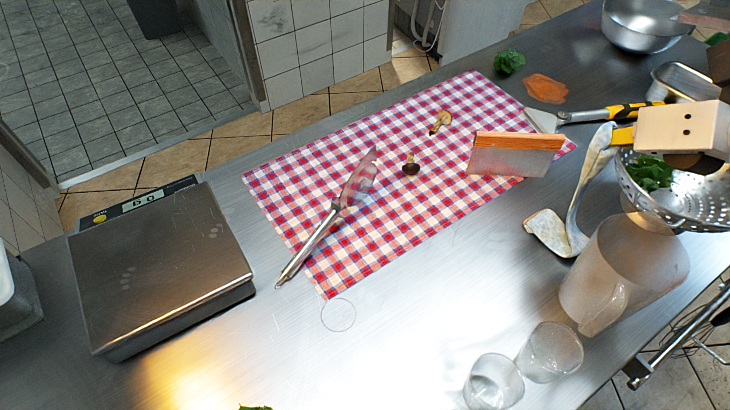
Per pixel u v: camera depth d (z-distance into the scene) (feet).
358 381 1.985
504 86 3.307
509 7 8.142
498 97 3.218
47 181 6.061
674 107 1.628
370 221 2.522
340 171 2.760
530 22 9.309
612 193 2.675
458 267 2.350
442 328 2.141
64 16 9.296
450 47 8.057
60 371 2.001
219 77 8.059
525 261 2.376
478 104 3.168
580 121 3.073
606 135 1.961
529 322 2.164
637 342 2.107
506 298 2.242
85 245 2.165
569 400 1.943
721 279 5.598
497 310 2.201
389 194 2.648
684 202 2.526
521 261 2.376
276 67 6.954
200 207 2.315
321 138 2.941
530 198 2.645
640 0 3.693
